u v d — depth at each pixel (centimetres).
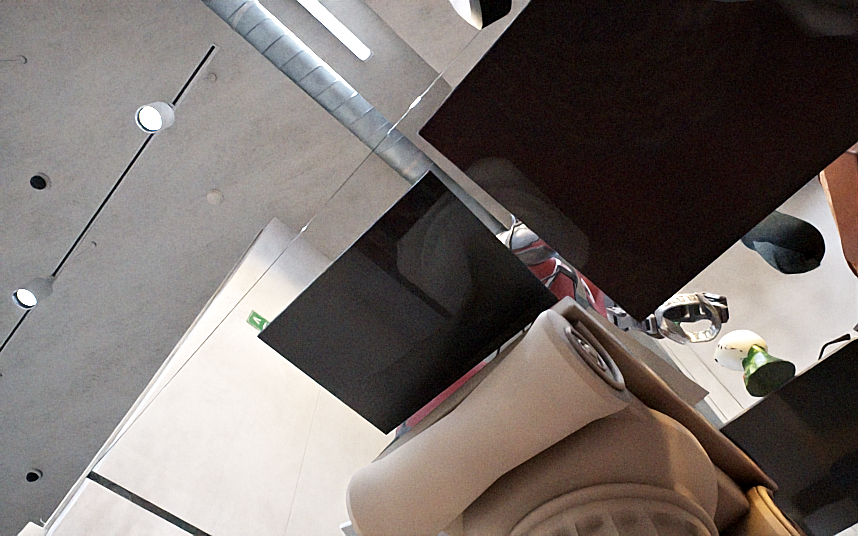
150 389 189.8
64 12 288.4
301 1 280.5
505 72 49.2
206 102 308.5
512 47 48.3
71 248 305.0
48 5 287.0
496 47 48.3
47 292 303.6
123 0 286.0
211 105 309.2
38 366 384.8
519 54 48.5
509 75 49.3
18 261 349.8
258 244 296.5
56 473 428.5
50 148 318.9
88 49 296.1
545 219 55.2
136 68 300.4
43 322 369.4
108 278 355.5
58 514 141.2
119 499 141.8
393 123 314.5
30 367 385.1
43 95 306.2
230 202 333.9
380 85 305.4
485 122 51.1
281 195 332.3
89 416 404.4
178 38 294.1
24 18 289.6
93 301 362.7
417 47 248.1
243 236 343.5
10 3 286.6
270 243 307.4
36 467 425.5
